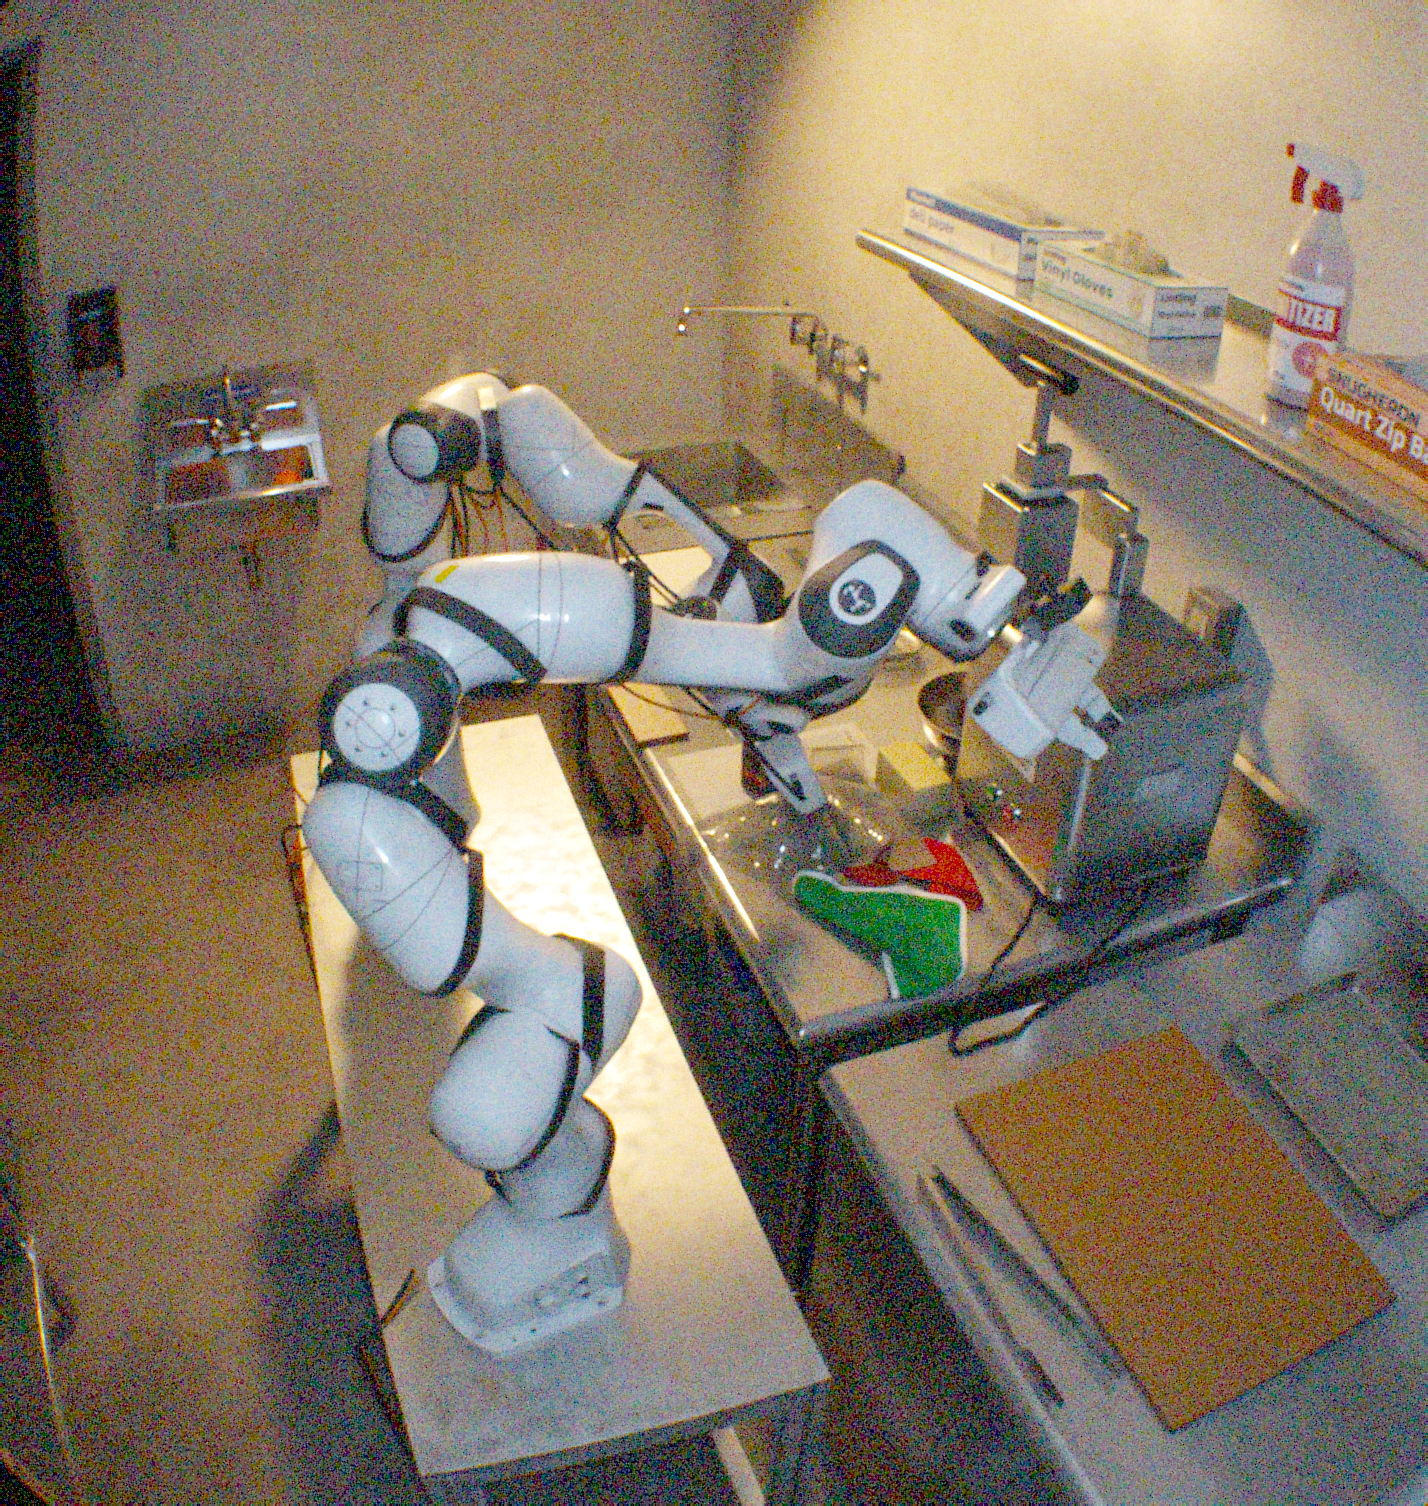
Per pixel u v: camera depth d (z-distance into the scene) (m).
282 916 2.839
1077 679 1.117
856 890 1.604
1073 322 1.474
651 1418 1.139
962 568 1.096
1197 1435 0.973
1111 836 1.512
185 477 2.911
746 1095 2.145
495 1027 1.076
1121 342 1.413
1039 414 1.567
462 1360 1.183
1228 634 1.702
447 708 0.999
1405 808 1.448
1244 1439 0.961
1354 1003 1.446
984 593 1.048
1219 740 1.495
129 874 2.929
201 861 2.987
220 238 2.723
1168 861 1.585
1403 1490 0.773
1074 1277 1.125
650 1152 1.431
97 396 2.804
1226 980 1.488
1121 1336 1.064
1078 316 1.502
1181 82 1.524
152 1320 1.909
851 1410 1.547
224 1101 2.366
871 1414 1.471
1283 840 1.647
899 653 2.062
